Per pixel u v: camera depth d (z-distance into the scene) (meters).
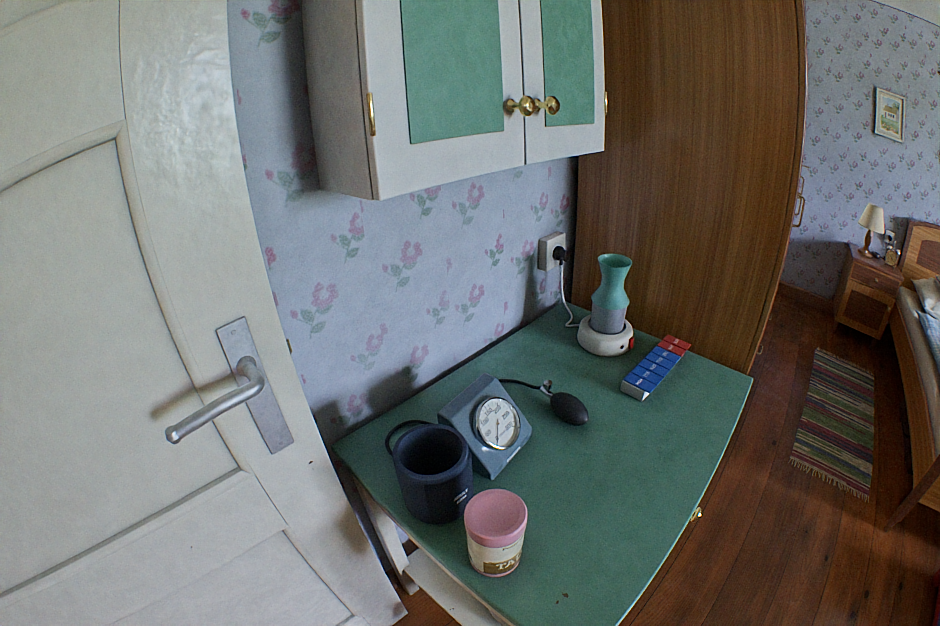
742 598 0.828
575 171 1.024
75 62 0.193
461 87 0.474
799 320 2.205
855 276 1.748
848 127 1.661
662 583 0.976
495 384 0.702
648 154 0.834
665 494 0.558
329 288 0.638
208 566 0.450
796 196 0.604
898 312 1.464
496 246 0.894
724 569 0.951
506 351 0.952
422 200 0.712
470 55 0.464
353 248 0.646
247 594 0.538
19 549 0.203
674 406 0.736
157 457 0.386
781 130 0.575
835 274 2.124
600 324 0.903
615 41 0.761
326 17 0.400
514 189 0.875
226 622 0.509
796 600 0.727
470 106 0.495
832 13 1.332
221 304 0.401
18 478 0.222
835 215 1.993
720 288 0.815
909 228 1.451
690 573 0.980
